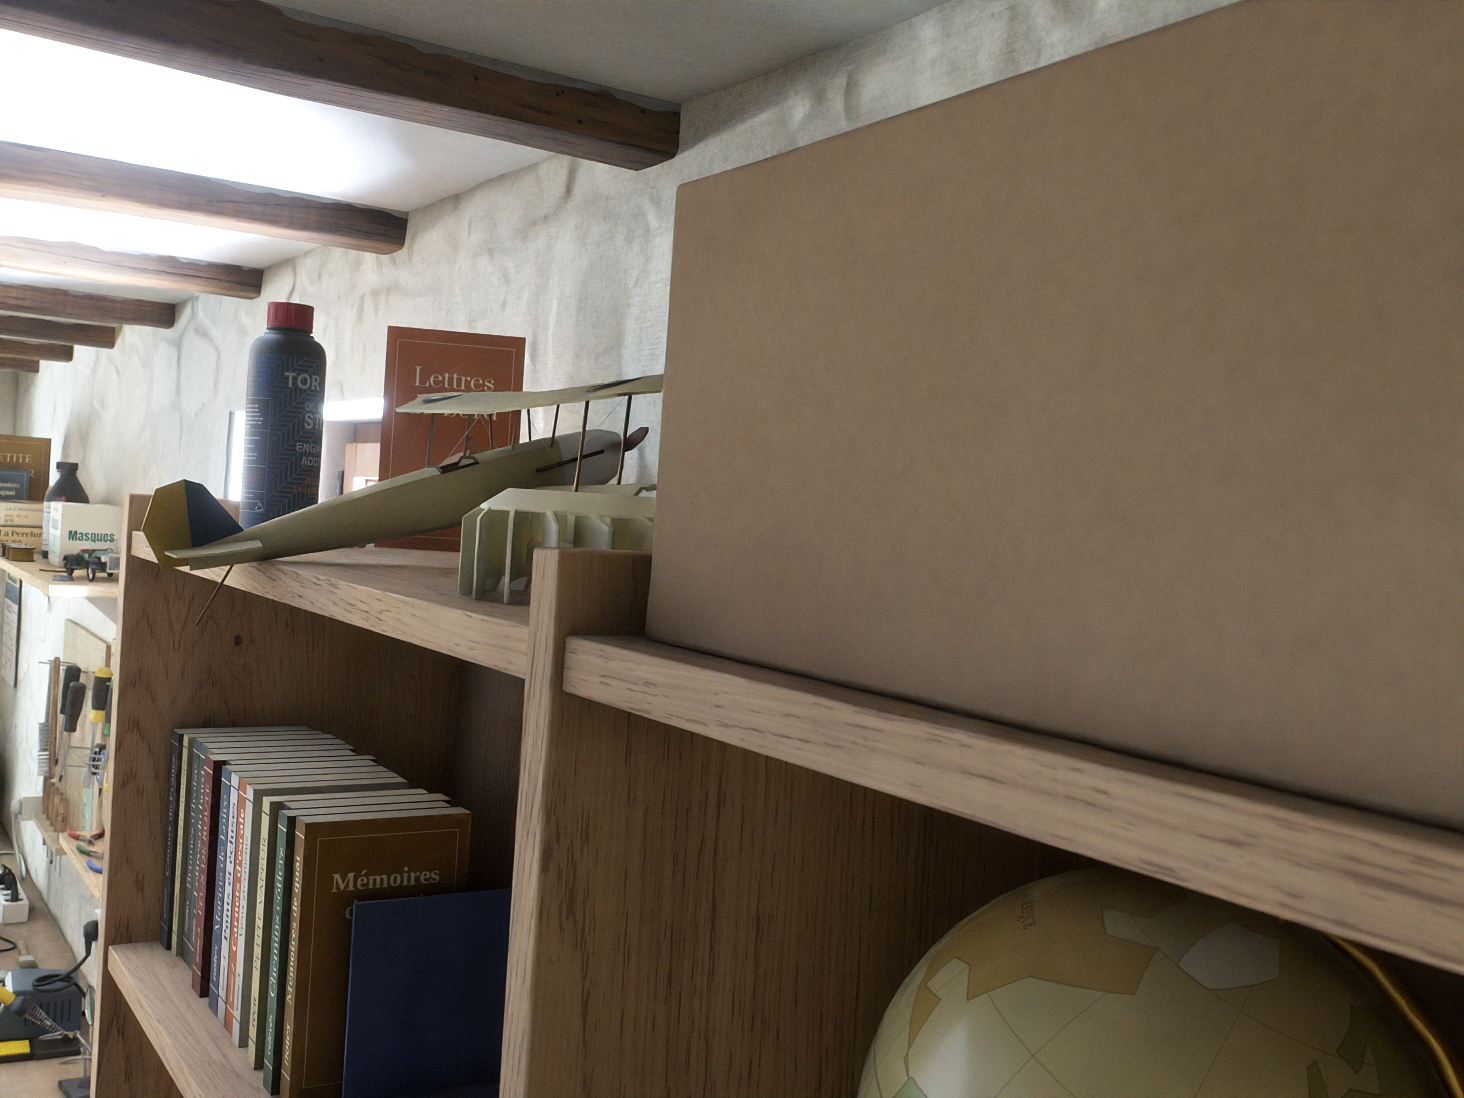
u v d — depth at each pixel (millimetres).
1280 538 278
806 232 427
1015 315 345
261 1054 944
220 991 1024
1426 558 252
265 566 828
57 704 3113
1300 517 275
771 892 559
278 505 1046
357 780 1024
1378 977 419
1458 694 247
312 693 1251
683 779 534
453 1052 928
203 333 2342
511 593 703
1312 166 276
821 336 417
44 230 1837
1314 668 271
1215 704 290
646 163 1099
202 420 2330
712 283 473
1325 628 269
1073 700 324
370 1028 896
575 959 513
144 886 1184
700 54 952
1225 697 288
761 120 985
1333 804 267
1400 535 257
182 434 2447
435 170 1347
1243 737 283
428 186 1419
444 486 891
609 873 519
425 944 913
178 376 2488
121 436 2918
